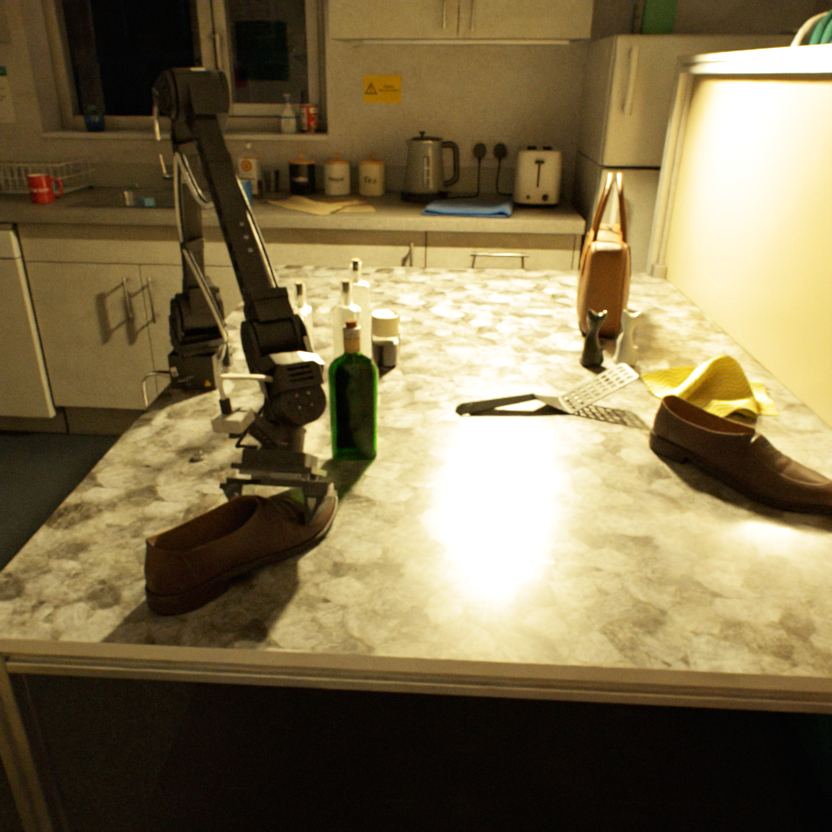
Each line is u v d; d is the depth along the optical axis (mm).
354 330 1042
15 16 2861
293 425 888
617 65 2160
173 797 1242
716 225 1773
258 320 921
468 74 2801
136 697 1742
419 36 2467
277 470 897
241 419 796
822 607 820
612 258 1580
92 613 808
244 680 789
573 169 2909
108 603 823
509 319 1785
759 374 1461
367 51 2799
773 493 1009
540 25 2420
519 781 1272
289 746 1337
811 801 1497
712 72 1723
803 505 990
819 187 1298
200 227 1230
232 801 1235
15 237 2616
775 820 1207
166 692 1756
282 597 833
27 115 3016
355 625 791
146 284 2650
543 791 1254
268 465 900
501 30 2437
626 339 1483
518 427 1237
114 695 1747
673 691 767
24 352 2787
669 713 1409
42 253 2637
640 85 2176
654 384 1385
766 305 1493
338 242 2522
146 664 800
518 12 2410
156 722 1675
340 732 1366
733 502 1022
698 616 806
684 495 1038
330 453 1150
